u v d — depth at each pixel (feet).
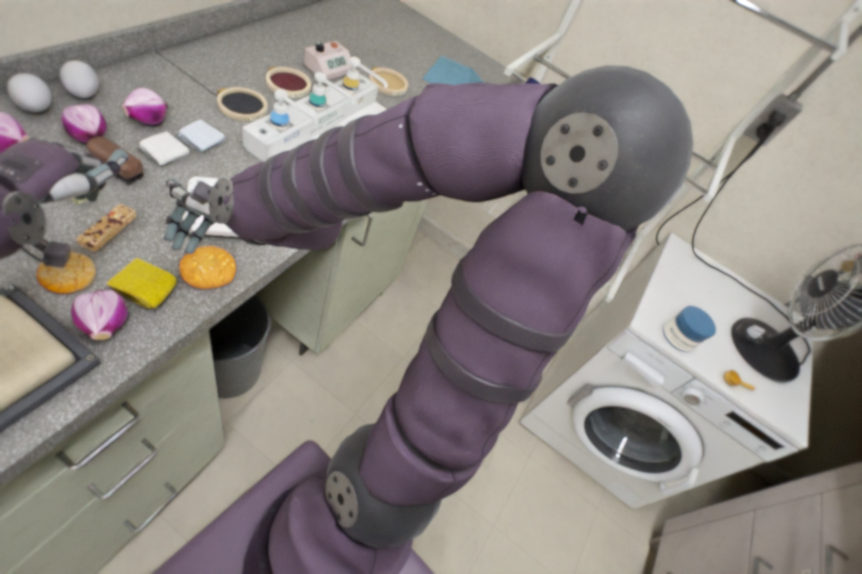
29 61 3.203
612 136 0.818
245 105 3.776
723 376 4.272
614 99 0.826
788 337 4.362
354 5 5.249
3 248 1.336
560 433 5.817
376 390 5.940
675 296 4.727
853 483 3.800
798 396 4.386
